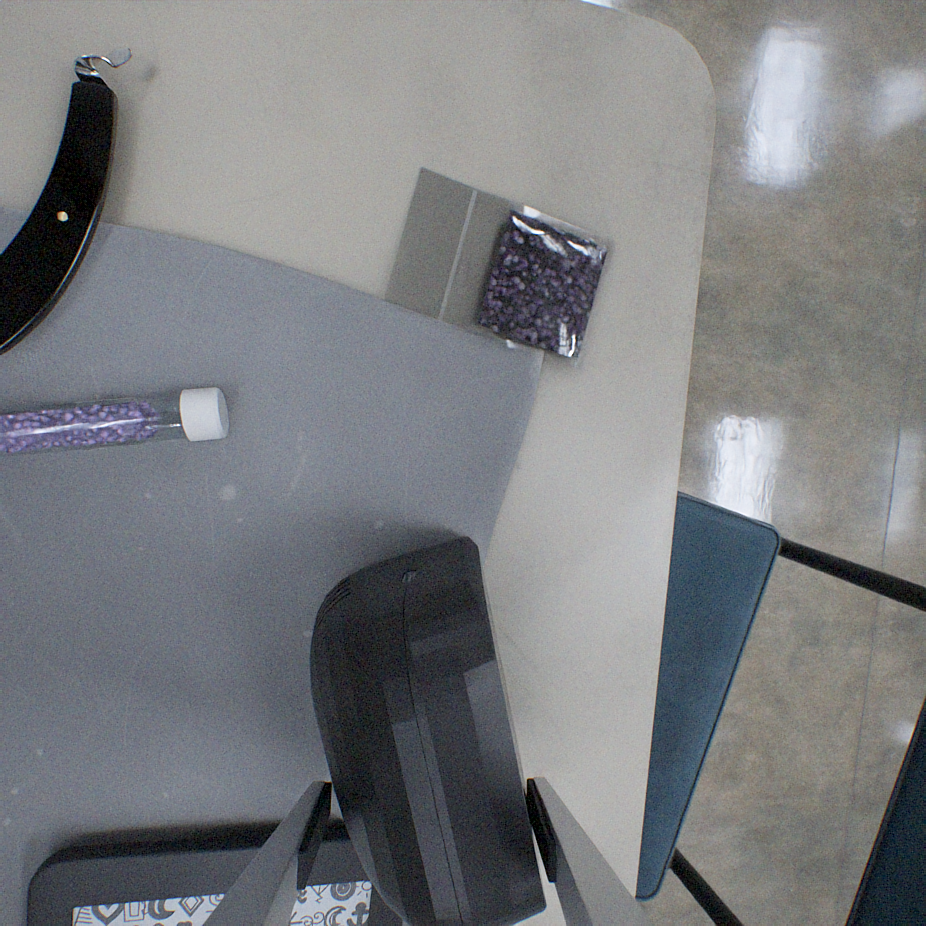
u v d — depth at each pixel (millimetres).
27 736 174
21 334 159
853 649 1190
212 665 185
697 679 554
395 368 190
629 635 223
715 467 1076
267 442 183
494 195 195
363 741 128
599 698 222
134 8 167
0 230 161
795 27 1035
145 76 169
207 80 173
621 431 215
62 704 176
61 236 159
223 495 182
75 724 177
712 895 568
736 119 1024
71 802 179
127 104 168
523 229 194
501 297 192
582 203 203
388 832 130
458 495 199
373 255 188
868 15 1068
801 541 1136
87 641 176
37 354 166
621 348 212
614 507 217
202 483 180
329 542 190
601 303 208
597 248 203
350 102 183
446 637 128
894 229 1123
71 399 169
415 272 192
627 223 208
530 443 207
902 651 1221
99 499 173
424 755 125
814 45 1047
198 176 174
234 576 184
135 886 175
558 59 197
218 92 174
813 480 1130
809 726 1180
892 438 1166
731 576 552
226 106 174
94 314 168
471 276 196
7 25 160
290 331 182
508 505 207
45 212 158
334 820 199
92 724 178
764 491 1106
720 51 1005
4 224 162
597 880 116
